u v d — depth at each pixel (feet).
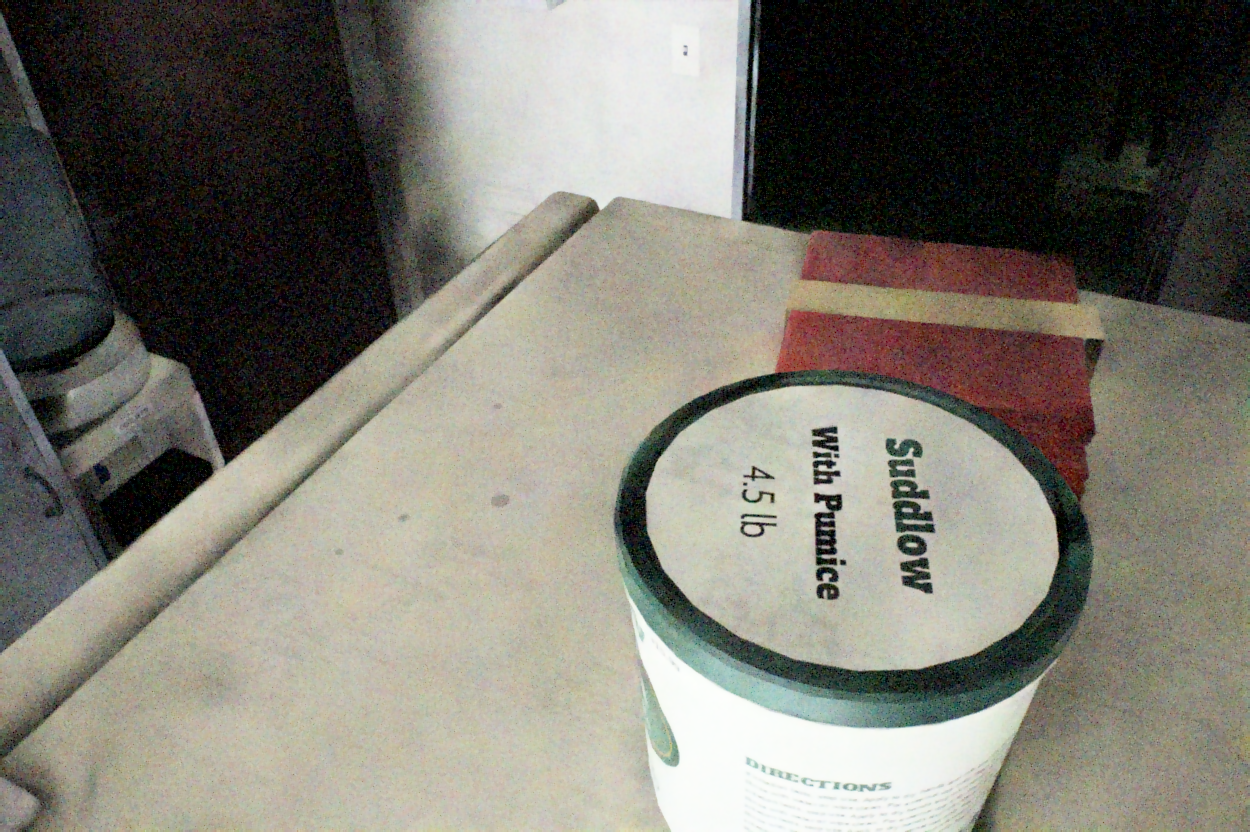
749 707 1.039
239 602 1.793
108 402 6.276
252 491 2.038
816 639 1.034
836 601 1.072
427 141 9.646
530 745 1.549
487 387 2.261
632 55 8.136
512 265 2.705
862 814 1.133
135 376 6.430
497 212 9.754
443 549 1.877
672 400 2.202
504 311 2.502
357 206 9.877
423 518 1.943
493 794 1.487
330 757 1.544
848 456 1.250
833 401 1.336
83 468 6.188
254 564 1.864
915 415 1.308
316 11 8.742
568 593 1.784
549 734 1.563
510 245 2.785
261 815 1.473
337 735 1.574
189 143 7.920
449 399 2.232
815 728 1.017
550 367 2.313
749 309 2.472
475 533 1.907
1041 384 1.813
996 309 1.999
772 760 1.098
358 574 1.835
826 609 1.064
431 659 1.682
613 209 2.901
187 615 1.774
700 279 2.588
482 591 1.794
